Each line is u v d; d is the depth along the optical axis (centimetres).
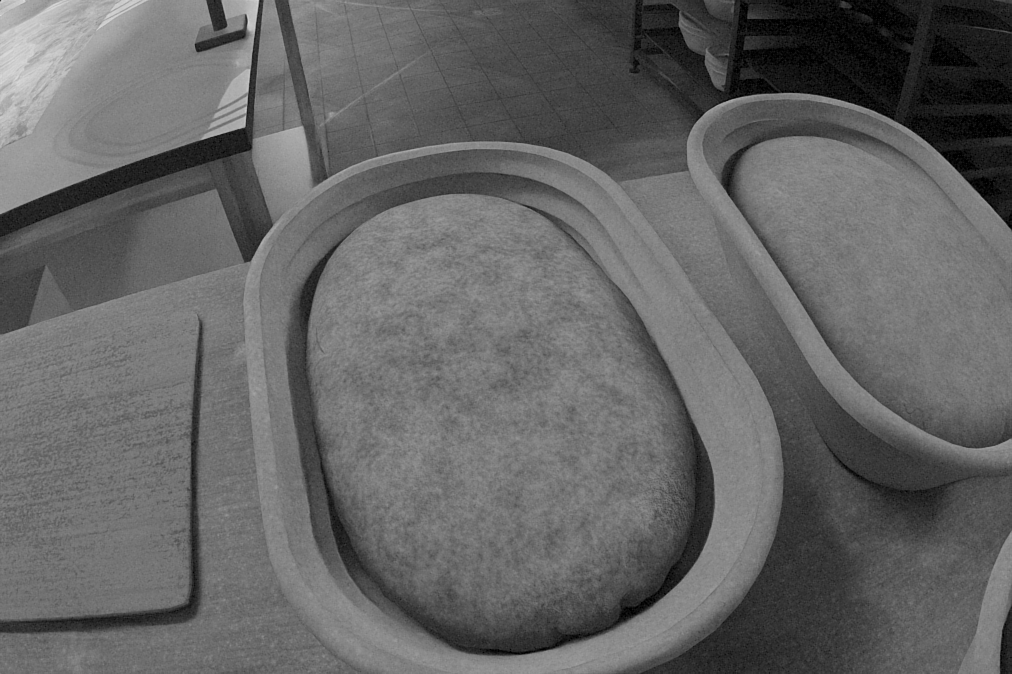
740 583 19.2
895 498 29.2
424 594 21.4
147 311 41.2
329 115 227.4
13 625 26.2
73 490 31.4
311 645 26.7
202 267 142.1
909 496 29.1
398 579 21.9
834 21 144.9
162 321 39.6
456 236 31.8
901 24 140.8
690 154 34.6
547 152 35.1
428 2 298.6
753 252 29.3
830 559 27.6
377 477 23.7
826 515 29.2
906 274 28.4
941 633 24.0
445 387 25.6
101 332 40.3
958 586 25.4
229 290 41.9
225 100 56.1
